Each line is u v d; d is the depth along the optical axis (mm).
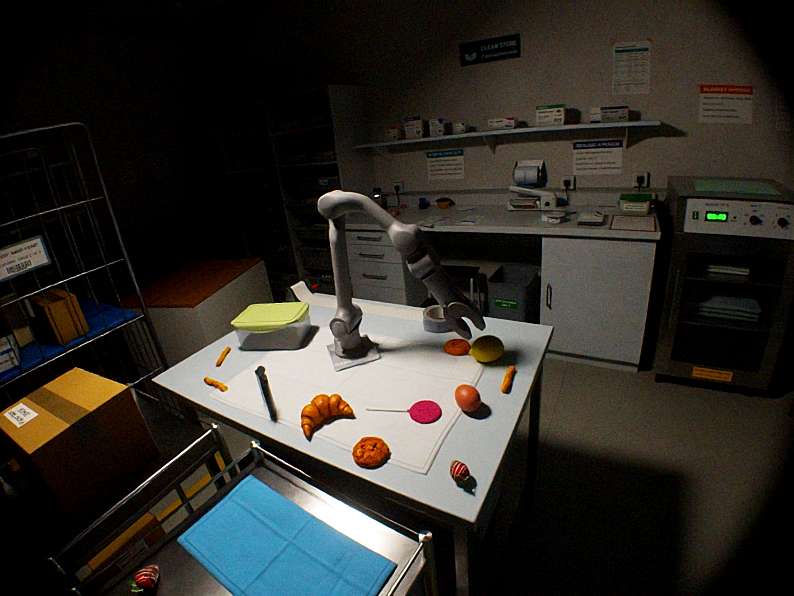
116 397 796
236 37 3478
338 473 819
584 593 1194
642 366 2293
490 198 2821
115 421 793
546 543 1396
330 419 952
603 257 2061
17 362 1234
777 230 1512
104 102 3147
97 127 3131
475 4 2388
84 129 1335
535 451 1386
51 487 659
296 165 3112
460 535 726
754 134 1873
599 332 2224
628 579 1202
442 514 689
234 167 3624
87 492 728
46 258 1278
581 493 1573
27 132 1164
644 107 2138
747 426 1697
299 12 3050
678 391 2035
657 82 2051
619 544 1332
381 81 2935
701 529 1296
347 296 1128
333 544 639
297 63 3253
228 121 3505
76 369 916
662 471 1589
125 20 2762
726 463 1540
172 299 2139
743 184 1756
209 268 2625
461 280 3238
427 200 3088
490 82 2541
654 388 2094
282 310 1329
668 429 1803
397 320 1401
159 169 3679
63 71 2805
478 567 1154
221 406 1051
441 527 1299
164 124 3661
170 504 1760
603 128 2300
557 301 2290
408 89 2852
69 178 2995
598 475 1641
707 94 1933
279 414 992
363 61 2944
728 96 1876
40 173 2794
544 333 1197
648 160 2234
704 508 1374
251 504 735
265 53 3381
